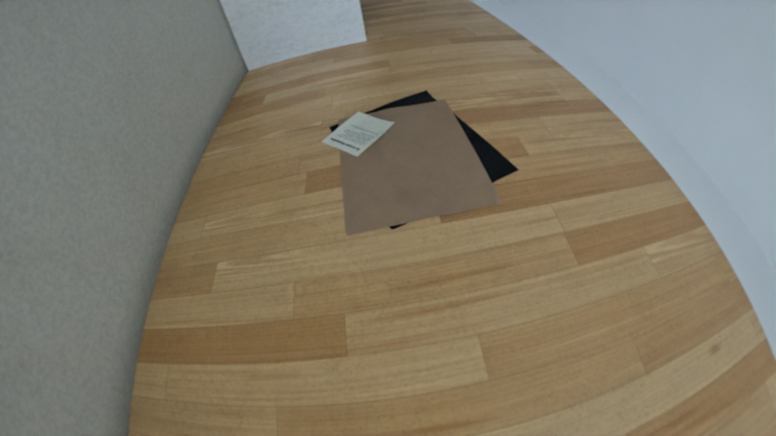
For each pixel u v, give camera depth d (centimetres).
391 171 45.2
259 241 40.4
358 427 25.0
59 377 17.4
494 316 30.2
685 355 22.7
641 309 27.3
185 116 51.2
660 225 33.3
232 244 40.7
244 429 25.1
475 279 33.2
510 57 66.9
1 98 13.0
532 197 39.2
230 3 66.0
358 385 27.6
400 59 71.2
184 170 50.0
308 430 25.0
